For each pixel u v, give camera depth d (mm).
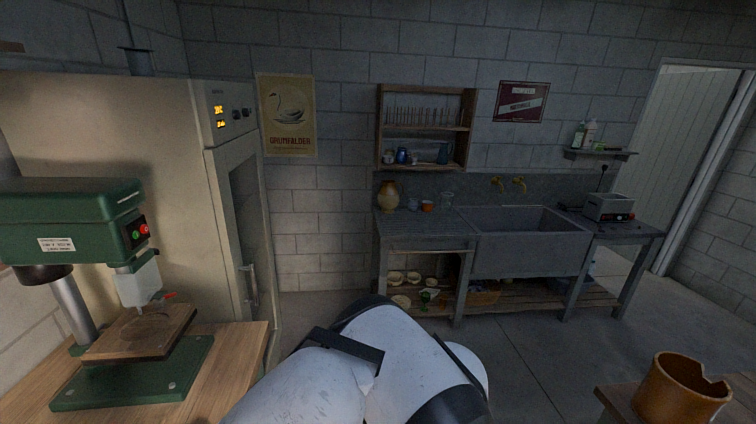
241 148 1209
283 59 1991
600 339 2357
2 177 870
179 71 1836
